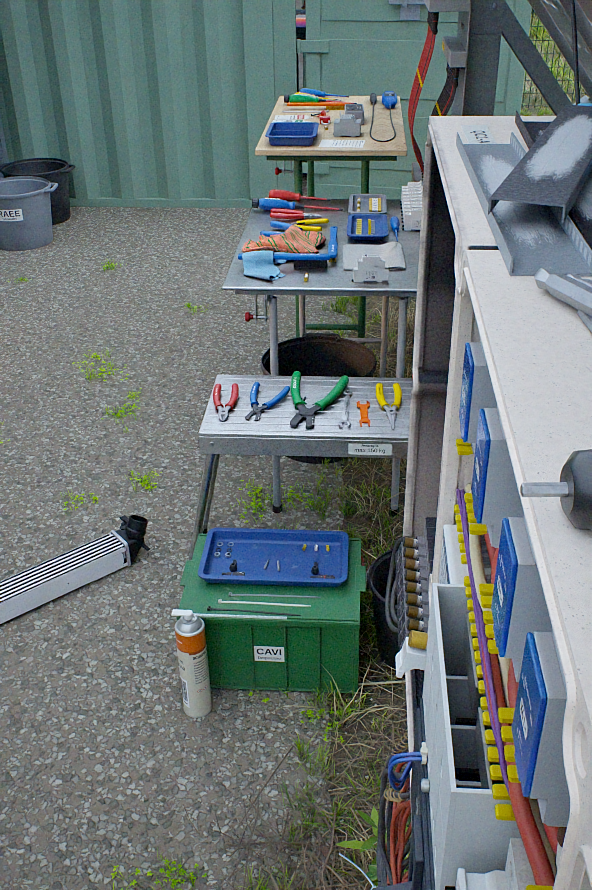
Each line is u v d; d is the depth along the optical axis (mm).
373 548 2509
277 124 3141
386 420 2125
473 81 3000
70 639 2215
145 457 2932
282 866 1666
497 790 387
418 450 1005
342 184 5157
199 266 4444
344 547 2106
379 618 2053
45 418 3162
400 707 1998
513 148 693
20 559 2487
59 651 2180
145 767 1886
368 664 2131
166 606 2314
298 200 2956
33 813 1795
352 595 2006
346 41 4754
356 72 4822
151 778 1862
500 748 392
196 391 3319
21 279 4306
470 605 488
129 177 5221
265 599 1999
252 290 2346
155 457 2931
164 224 5024
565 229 524
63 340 3719
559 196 519
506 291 452
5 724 1989
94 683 2090
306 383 2291
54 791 1838
